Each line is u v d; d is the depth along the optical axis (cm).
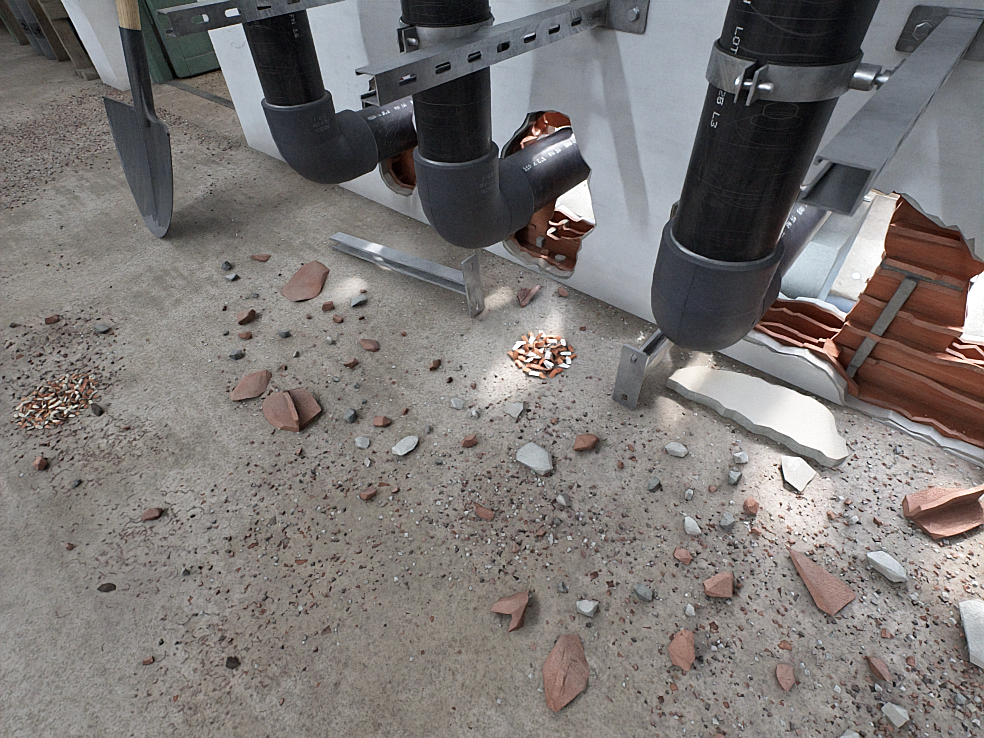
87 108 193.1
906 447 74.7
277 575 63.9
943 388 75.4
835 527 66.2
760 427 76.2
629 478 72.4
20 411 84.6
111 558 66.1
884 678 53.3
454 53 53.5
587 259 97.8
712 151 48.0
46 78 223.3
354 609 60.7
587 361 89.3
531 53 81.6
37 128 179.4
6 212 134.9
